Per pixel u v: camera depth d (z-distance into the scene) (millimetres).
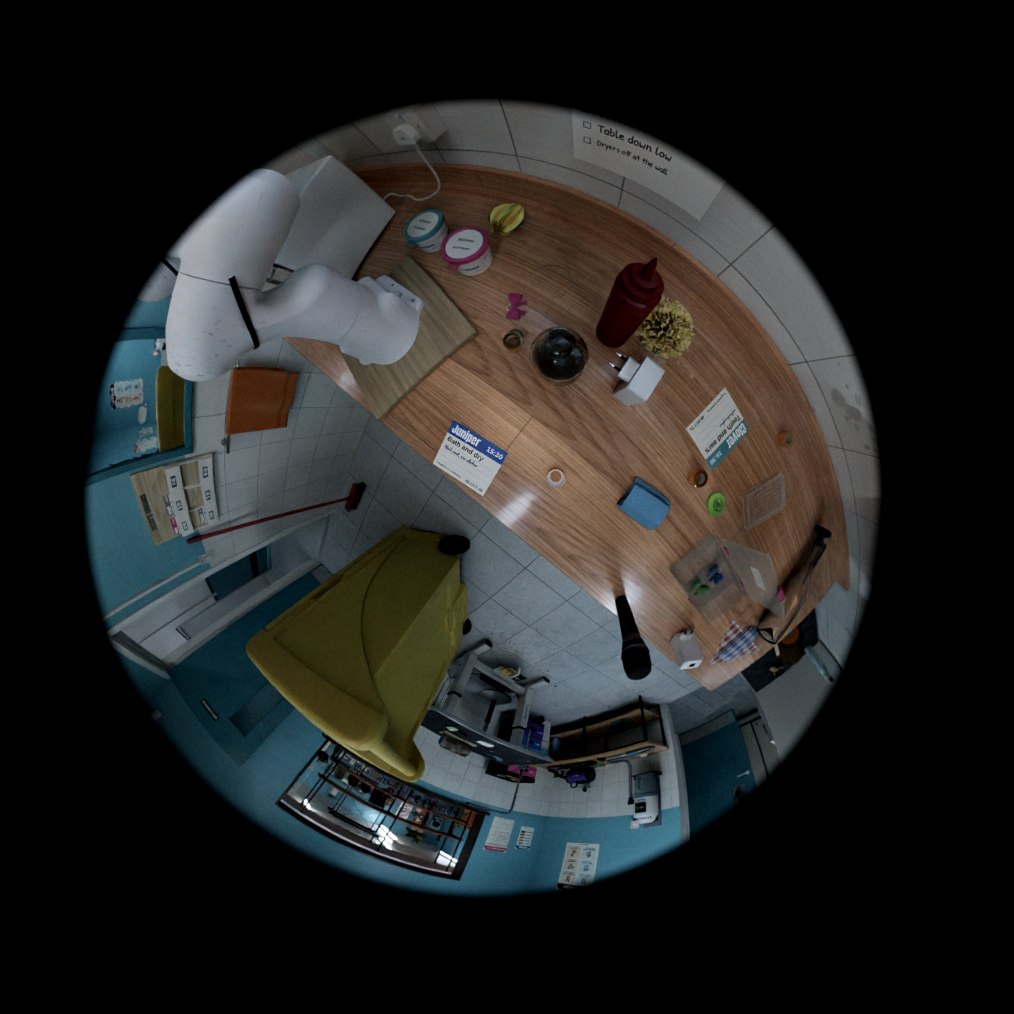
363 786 1768
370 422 1527
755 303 129
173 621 1161
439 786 1207
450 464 452
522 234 267
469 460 438
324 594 911
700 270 162
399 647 765
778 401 205
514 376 369
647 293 147
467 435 425
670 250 171
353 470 1707
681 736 1595
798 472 215
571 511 410
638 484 352
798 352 111
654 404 310
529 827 972
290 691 438
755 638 327
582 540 419
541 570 1474
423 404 432
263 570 2883
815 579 218
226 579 2083
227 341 126
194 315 74
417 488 1566
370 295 257
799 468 212
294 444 1057
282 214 69
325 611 830
